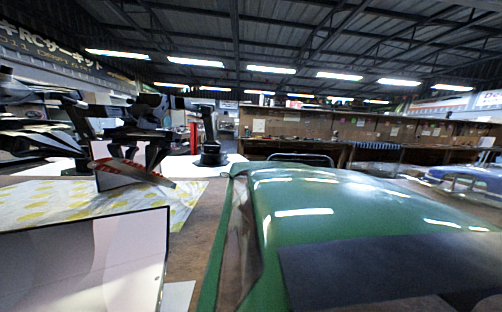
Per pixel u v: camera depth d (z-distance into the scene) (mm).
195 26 3464
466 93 4634
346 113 2704
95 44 3297
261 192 100
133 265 162
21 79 2094
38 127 274
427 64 4558
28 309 121
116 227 172
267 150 2730
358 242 58
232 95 7293
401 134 2953
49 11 2662
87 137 585
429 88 5582
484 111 4286
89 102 3453
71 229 158
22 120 246
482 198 374
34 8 2317
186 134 3008
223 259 75
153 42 3090
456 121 3041
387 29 3285
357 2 2571
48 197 295
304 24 3242
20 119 243
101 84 3662
